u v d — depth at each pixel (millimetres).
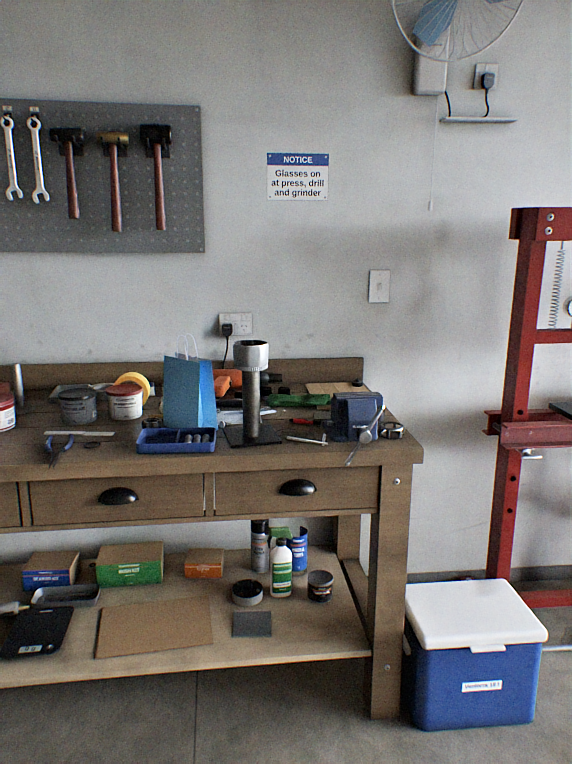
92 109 1922
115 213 1956
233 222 2077
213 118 1987
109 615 1965
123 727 1845
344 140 2053
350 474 1663
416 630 1798
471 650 1753
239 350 1575
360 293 2192
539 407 2393
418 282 2207
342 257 2152
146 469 1529
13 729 1843
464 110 2074
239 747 1777
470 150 2110
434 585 1993
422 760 1741
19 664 1763
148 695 1965
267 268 2130
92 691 1982
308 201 2089
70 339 2113
